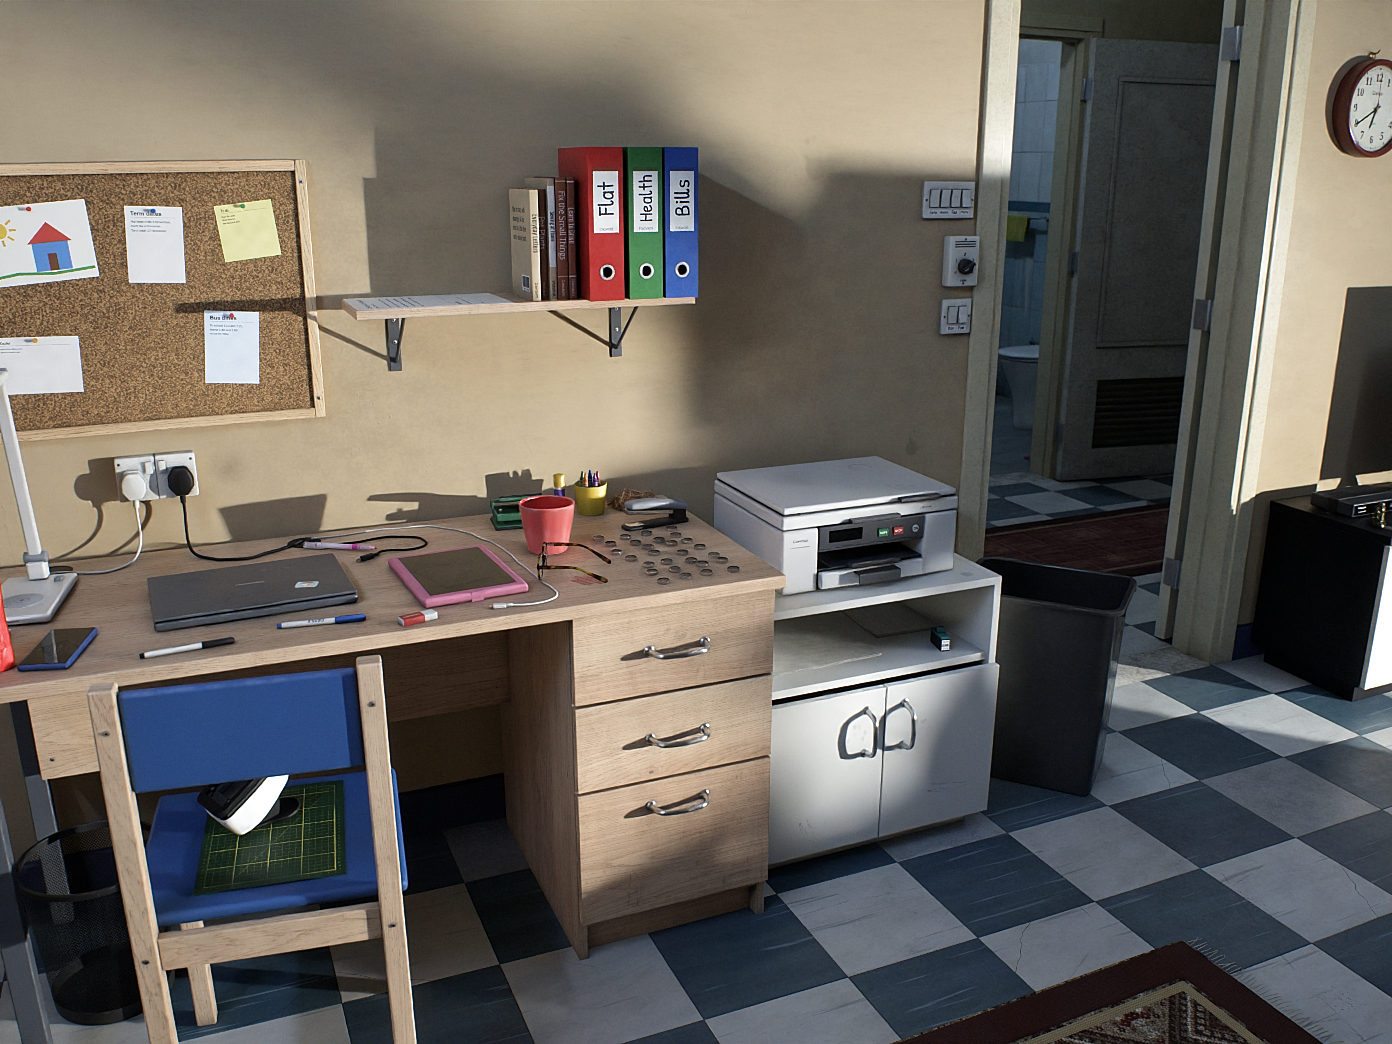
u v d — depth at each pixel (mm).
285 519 2429
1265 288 3340
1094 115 5299
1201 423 3582
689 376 2704
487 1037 2084
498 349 2512
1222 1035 2074
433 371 2469
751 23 2538
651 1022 2125
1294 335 3442
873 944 2343
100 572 2189
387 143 2311
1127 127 5356
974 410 3032
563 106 2428
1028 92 7336
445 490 2548
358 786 2041
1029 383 6794
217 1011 2129
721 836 2323
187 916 1688
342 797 1999
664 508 2486
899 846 2686
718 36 2517
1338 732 3215
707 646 2153
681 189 2321
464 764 2741
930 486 2572
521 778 2572
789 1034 2095
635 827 2237
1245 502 3525
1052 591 3041
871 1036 2089
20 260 2100
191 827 1906
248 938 1696
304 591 2032
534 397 2572
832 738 2495
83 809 2418
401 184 2343
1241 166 3314
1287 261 3352
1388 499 3409
